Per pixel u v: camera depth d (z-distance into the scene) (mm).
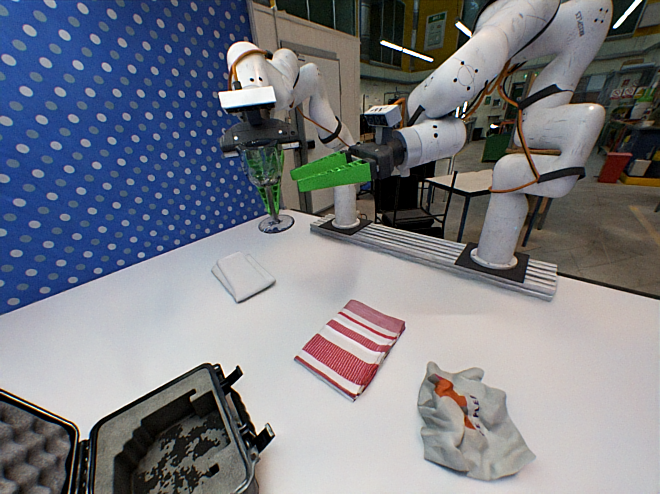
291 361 547
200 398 420
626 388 453
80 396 504
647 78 6966
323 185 414
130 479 365
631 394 443
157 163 957
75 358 591
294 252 996
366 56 8841
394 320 610
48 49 692
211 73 1019
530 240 2758
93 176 829
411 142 444
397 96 11500
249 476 316
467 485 350
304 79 805
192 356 575
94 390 514
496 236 704
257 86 462
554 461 367
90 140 801
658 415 412
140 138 898
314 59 3045
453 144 466
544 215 2881
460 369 506
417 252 857
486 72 401
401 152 456
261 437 376
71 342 637
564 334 566
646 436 387
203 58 983
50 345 632
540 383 471
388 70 10472
